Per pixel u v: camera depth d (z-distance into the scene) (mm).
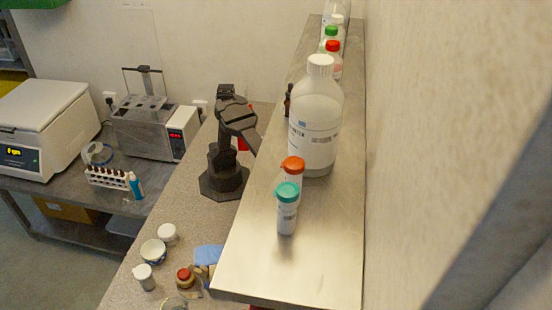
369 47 972
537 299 163
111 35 1765
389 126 485
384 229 416
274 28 1591
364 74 991
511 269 190
